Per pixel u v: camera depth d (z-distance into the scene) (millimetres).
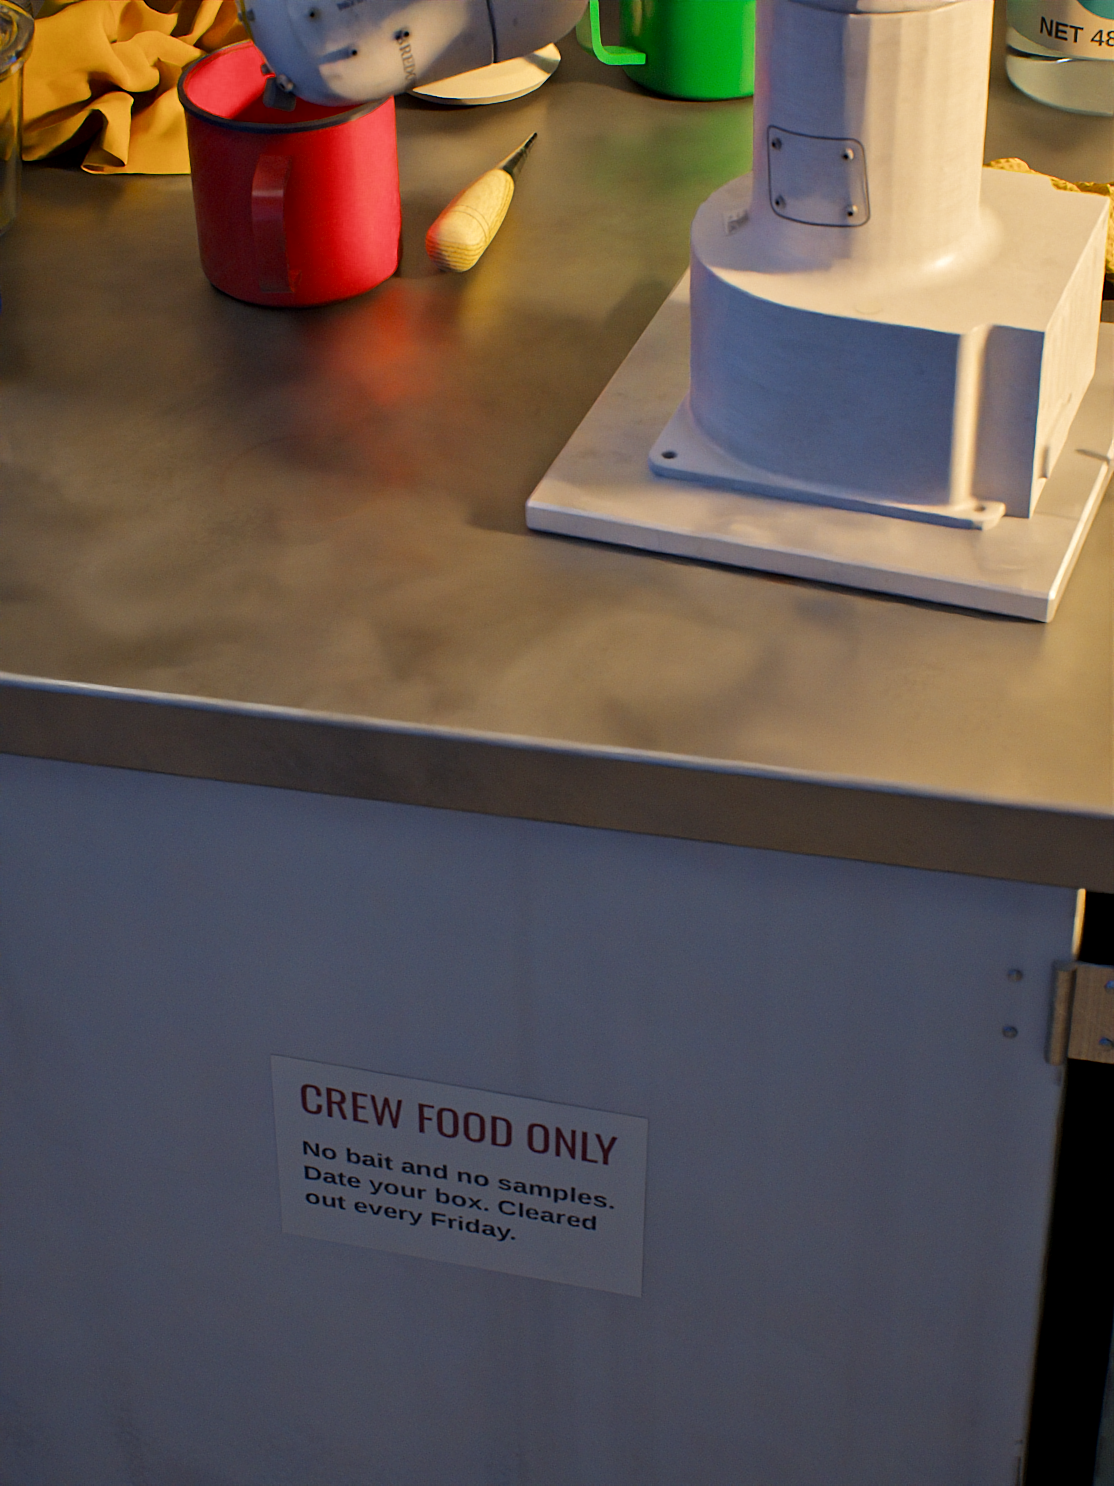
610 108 1342
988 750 955
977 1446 1195
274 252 1144
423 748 976
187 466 1105
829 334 1013
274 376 1157
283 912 1105
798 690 983
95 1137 1205
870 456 1035
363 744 981
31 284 1222
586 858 1055
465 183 1286
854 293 1018
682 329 1154
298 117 1232
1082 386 1097
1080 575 1033
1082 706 973
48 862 1117
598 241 1240
